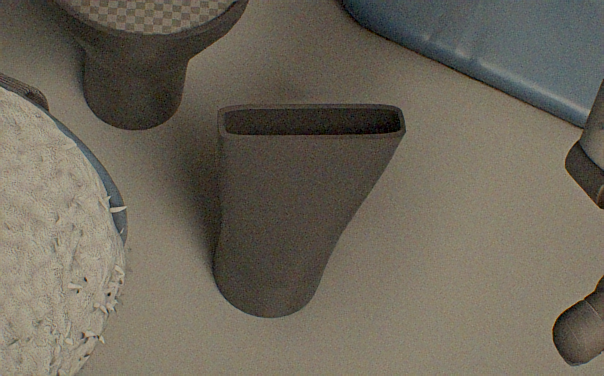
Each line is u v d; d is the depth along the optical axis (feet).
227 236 1.757
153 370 1.797
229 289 1.847
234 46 2.137
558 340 1.313
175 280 1.881
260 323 1.866
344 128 1.645
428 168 2.066
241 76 2.105
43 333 1.419
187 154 2.005
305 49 2.158
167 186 1.967
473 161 2.089
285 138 1.566
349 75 2.143
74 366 1.516
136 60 1.754
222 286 1.864
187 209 1.950
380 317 1.904
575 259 2.018
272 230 1.699
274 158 1.590
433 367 1.873
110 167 1.968
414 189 2.040
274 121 1.611
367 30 2.204
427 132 2.105
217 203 1.965
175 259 1.900
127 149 1.991
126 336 1.819
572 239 2.038
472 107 2.150
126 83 1.900
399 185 2.039
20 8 2.108
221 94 2.078
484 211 2.039
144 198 1.948
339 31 2.192
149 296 1.860
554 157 2.122
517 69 2.147
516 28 2.200
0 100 1.458
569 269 2.006
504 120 2.147
